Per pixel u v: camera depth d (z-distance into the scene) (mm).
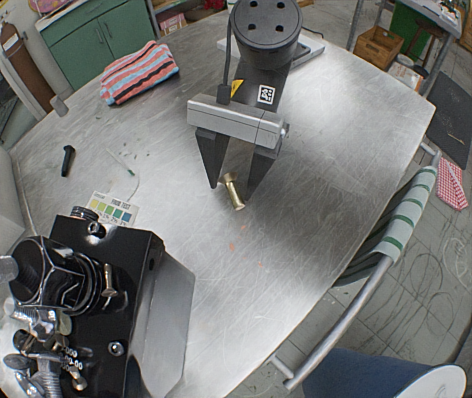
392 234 310
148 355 138
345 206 319
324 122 391
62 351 106
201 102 203
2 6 561
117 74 432
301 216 315
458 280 996
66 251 108
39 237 92
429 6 856
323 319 1001
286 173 347
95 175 362
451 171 1282
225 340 249
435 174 345
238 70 245
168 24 1827
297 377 234
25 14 947
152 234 144
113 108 437
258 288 276
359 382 469
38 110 1682
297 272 282
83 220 148
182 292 222
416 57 1654
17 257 85
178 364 212
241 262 291
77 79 1442
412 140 370
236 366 234
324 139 373
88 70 1466
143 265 133
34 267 83
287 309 263
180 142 382
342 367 641
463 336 827
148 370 136
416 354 853
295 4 152
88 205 335
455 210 1196
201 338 251
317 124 389
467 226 1137
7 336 227
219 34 551
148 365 137
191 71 474
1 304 254
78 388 90
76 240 141
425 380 314
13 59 1032
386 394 343
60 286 91
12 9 673
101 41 1357
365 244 420
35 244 88
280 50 171
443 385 289
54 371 86
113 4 1232
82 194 347
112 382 100
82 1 1026
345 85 438
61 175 356
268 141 204
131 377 110
